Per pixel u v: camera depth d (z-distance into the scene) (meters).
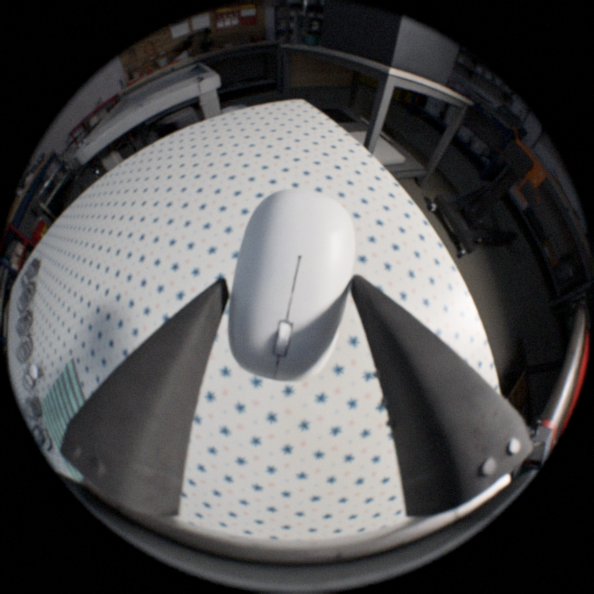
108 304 0.248
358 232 0.288
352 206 0.303
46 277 0.263
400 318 0.068
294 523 0.159
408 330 0.062
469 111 1.292
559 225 0.814
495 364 0.910
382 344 0.065
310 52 0.611
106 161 0.532
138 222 0.296
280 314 0.086
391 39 0.242
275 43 1.075
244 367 0.093
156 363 0.050
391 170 1.091
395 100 2.087
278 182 0.316
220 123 0.398
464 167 1.541
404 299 0.259
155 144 0.387
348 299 0.257
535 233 1.092
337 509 0.168
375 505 0.167
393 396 0.053
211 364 0.230
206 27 0.670
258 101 1.800
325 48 0.536
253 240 0.091
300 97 1.845
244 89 2.034
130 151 1.584
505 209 1.398
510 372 0.808
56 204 1.182
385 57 0.347
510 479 0.181
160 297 0.254
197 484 0.175
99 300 0.250
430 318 0.251
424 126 1.794
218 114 0.669
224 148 0.354
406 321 0.067
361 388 0.225
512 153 0.462
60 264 0.273
